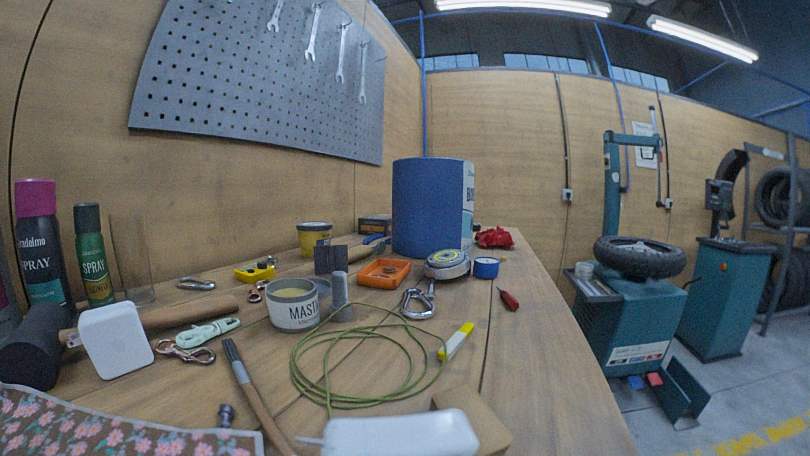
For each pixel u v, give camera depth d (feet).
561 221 5.194
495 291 1.254
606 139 3.843
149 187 0.920
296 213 2.324
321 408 0.450
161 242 1.018
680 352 1.915
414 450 0.198
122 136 0.676
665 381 1.377
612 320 2.411
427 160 1.910
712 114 2.119
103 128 0.538
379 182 4.038
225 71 1.275
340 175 3.006
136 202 0.833
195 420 0.268
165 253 1.043
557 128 5.006
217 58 1.167
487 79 5.608
